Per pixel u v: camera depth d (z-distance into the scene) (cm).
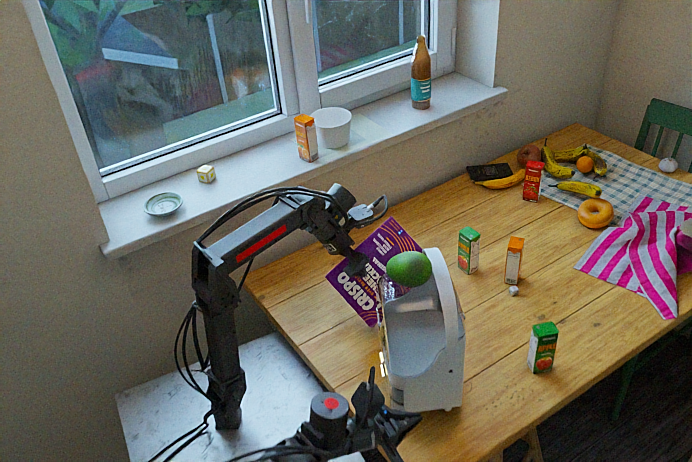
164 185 165.6
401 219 187.1
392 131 180.0
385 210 136.4
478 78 201.1
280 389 151.6
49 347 153.0
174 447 140.9
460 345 118.2
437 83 202.5
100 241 147.1
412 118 185.2
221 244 123.0
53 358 155.1
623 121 228.2
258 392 151.3
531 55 200.0
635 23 209.5
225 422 141.4
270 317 160.9
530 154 198.9
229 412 138.7
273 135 180.7
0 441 158.0
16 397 154.5
